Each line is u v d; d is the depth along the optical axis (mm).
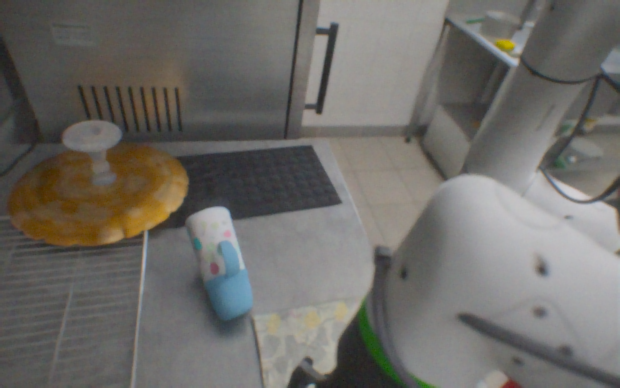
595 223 659
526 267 209
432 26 2208
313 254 707
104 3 701
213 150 889
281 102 933
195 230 573
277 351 558
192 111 894
